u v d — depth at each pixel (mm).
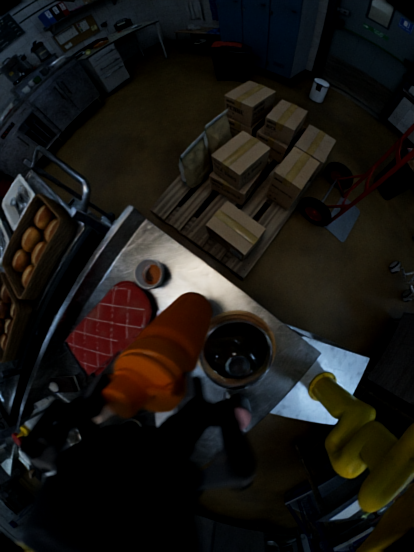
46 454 60
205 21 1223
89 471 56
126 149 1610
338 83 1363
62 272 543
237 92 957
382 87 933
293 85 1502
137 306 480
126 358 154
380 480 95
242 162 939
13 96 970
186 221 1307
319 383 587
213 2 787
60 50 915
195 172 1164
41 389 542
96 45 1046
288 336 473
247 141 948
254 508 1089
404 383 676
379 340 1183
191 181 1233
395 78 671
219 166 1010
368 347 1194
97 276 521
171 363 155
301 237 1349
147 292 527
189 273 519
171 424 93
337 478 890
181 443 97
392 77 693
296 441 1178
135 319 475
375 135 1334
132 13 959
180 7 985
